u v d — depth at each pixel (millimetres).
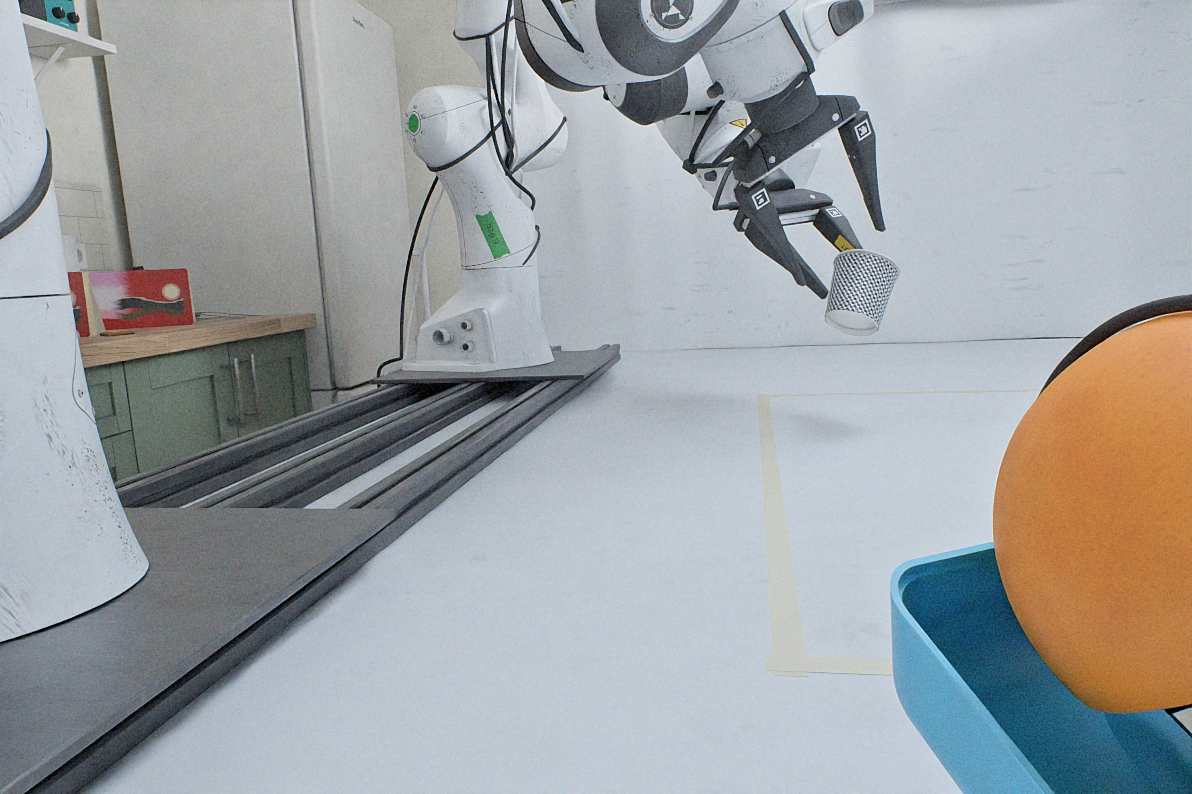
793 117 668
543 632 416
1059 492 168
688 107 856
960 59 1482
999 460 698
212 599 384
